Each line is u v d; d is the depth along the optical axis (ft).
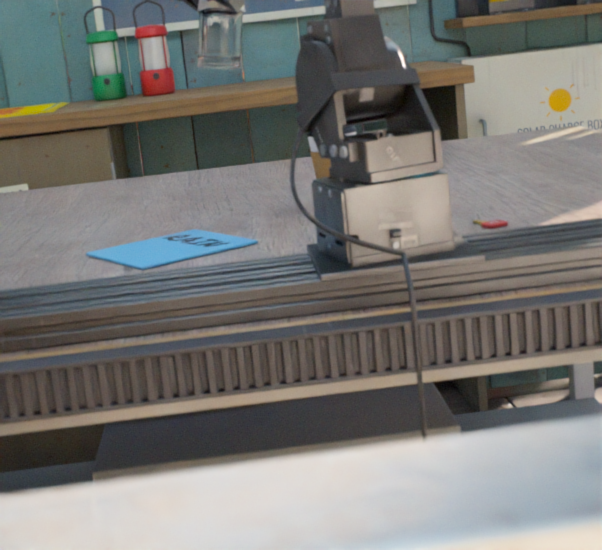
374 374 3.021
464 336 3.021
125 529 0.952
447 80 7.450
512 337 3.027
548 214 4.179
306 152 8.840
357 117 3.275
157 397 3.005
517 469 0.984
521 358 3.038
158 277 3.365
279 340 2.984
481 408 8.075
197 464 4.100
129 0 8.440
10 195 6.551
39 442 7.791
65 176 7.425
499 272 3.147
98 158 7.418
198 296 3.089
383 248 3.026
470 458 1.019
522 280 3.139
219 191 5.749
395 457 1.041
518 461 1.001
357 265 3.113
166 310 3.092
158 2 8.460
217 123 8.738
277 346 3.001
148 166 8.764
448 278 3.142
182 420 4.525
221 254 4.121
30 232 5.120
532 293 3.110
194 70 8.640
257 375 3.004
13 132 7.291
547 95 8.391
